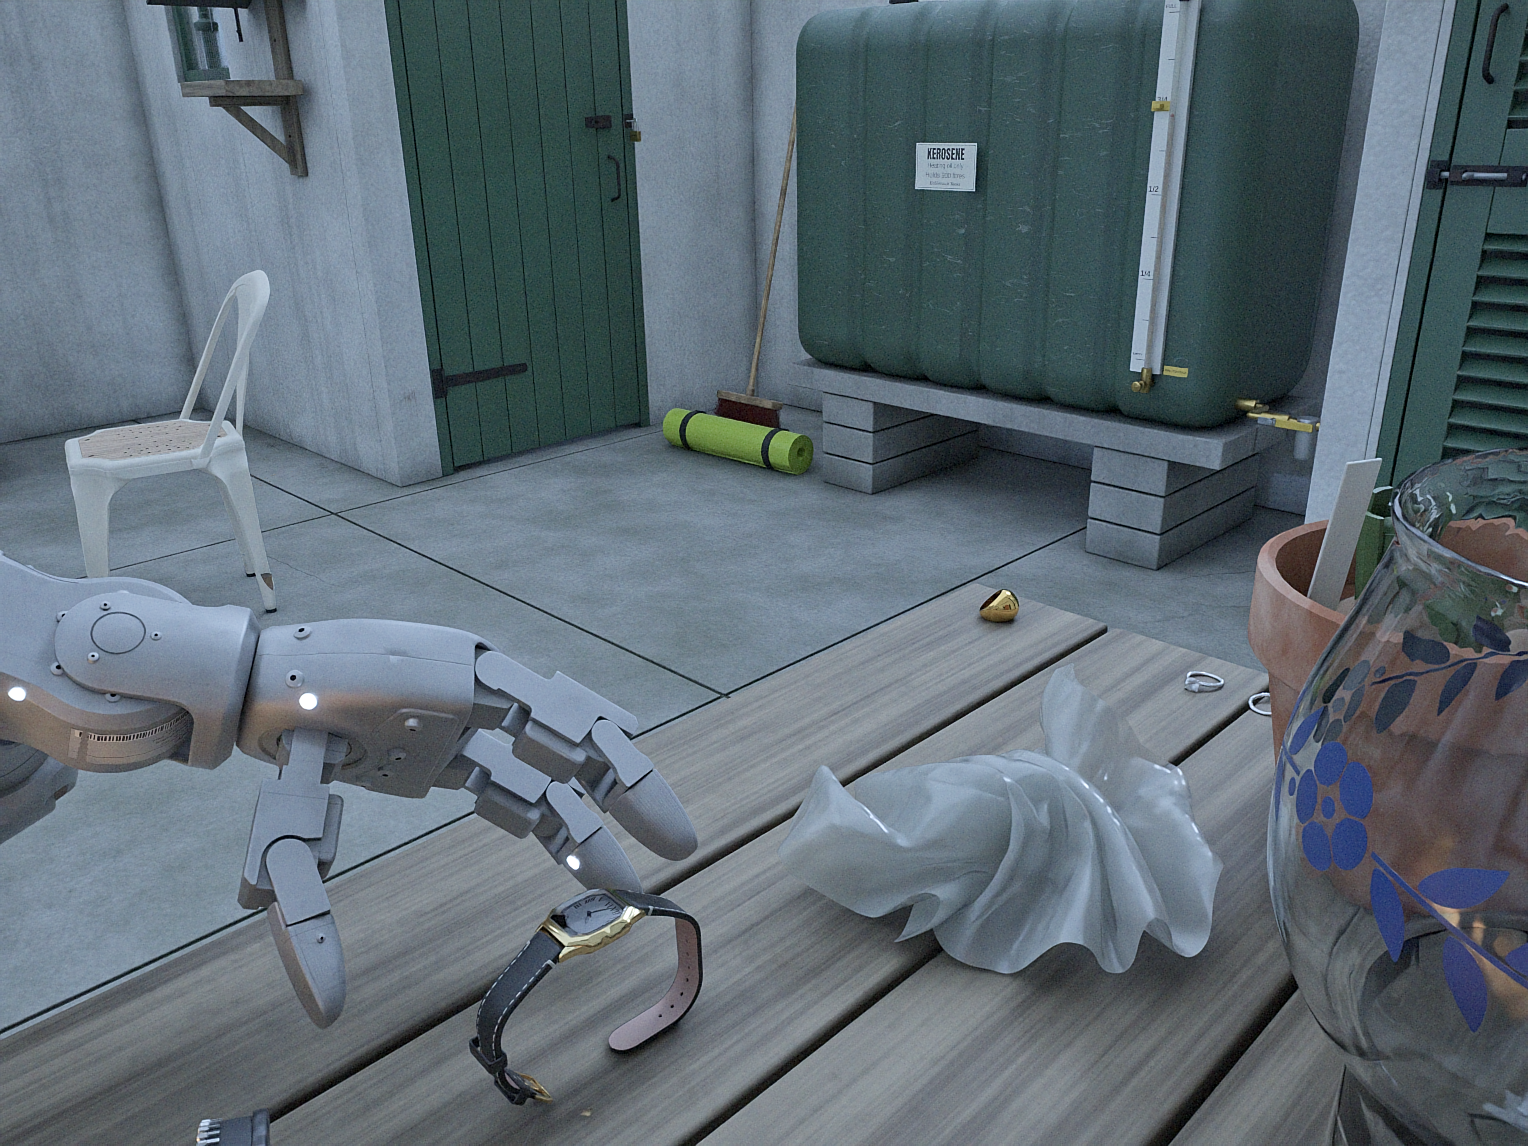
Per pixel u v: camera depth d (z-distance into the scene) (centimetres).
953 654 72.3
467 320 396.7
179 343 494.3
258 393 458.9
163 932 181.6
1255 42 258.8
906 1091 40.5
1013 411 329.0
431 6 361.4
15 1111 40.4
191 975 46.6
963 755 61.3
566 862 46.9
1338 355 241.6
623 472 405.9
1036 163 300.5
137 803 215.9
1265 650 46.1
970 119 310.6
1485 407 299.2
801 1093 40.5
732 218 468.0
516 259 404.0
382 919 49.6
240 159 413.3
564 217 413.4
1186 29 263.5
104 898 189.8
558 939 38.9
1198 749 62.7
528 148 396.8
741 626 284.1
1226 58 261.0
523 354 415.5
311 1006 37.3
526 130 394.6
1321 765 25.0
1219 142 267.2
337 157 363.9
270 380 447.2
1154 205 279.6
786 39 440.4
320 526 358.8
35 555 339.7
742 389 495.4
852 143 340.8
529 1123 39.6
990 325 323.1
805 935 48.2
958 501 369.6
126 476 267.5
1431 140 219.7
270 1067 42.0
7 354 451.6
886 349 351.7
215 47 380.5
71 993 169.3
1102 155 287.0
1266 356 298.5
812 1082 40.9
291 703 39.8
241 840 204.2
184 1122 39.8
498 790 45.9
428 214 377.5
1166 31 266.7
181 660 38.5
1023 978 45.6
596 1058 42.2
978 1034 42.9
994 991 44.9
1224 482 329.0
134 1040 43.4
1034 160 300.2
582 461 419.5
